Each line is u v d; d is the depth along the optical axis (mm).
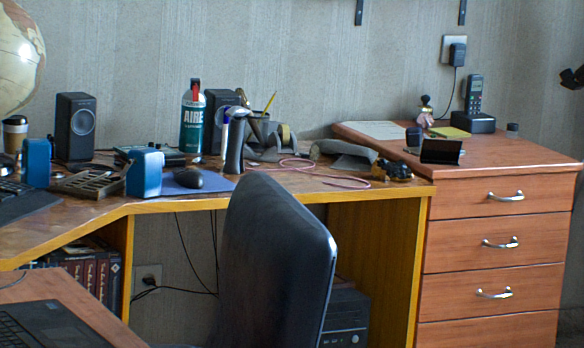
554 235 4503
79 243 3855
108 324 2877
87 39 4305
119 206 3732
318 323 2595
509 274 4462
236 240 2806
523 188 4410
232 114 4041
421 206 4187
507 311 4491
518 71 5000
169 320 4638
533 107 5063
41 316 2830
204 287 4666
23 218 3575
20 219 3566
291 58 4612
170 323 4642
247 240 2748
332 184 4082
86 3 4279
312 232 2576
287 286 2578
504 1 4910
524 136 5075
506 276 4459
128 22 4348
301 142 4514
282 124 4382
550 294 4550
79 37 4293
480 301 4437
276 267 2606
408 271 4248
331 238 2585
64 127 4069
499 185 4368
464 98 4930
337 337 4178
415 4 4763
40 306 2880
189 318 4668
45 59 3888
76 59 4305
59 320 2818
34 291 3016
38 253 3400
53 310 2865
